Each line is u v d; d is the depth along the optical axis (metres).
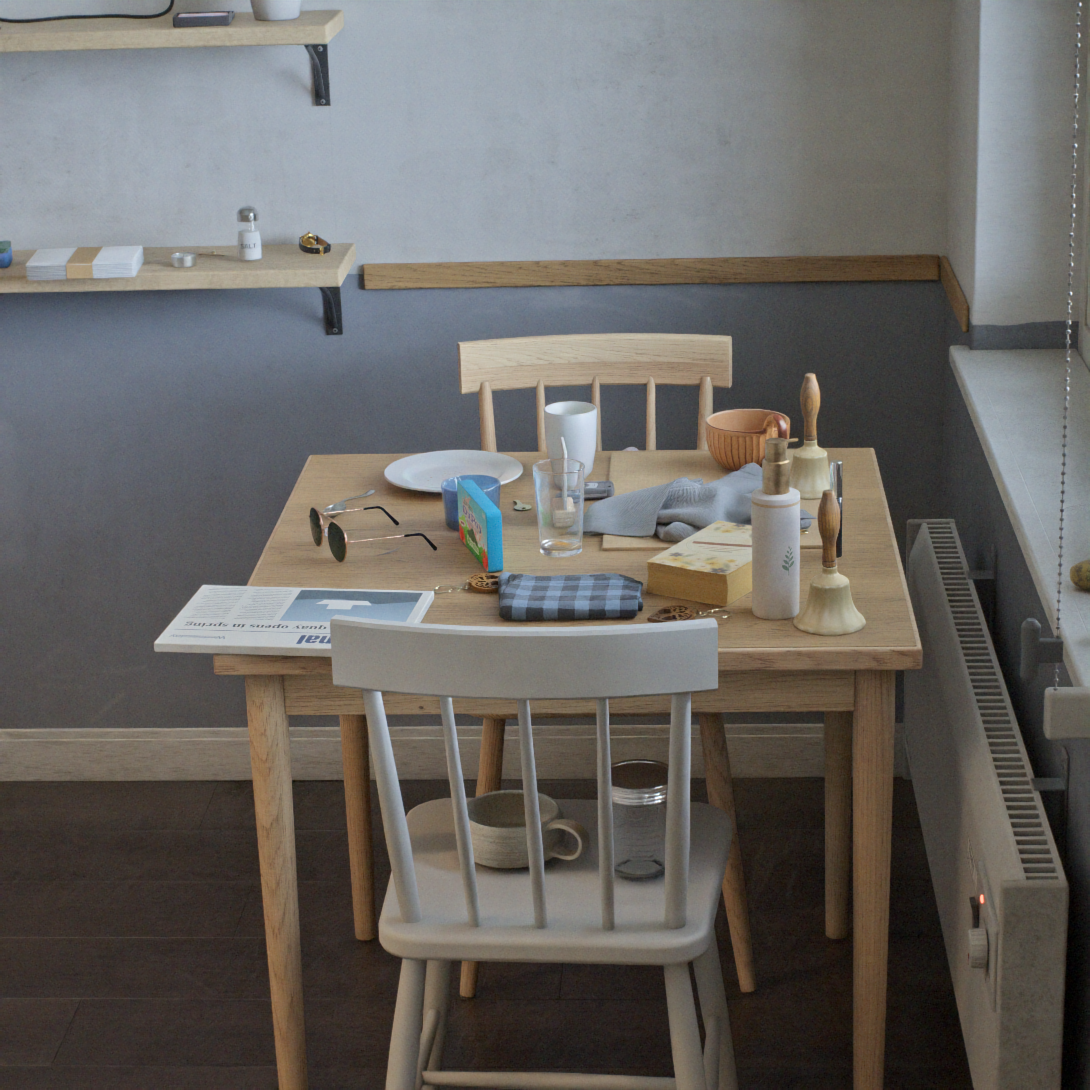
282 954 3.103
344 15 4.057
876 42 4.026
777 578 2.986
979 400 3.501
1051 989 2.643
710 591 3.054
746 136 4.083
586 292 4.176
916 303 4.153
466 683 2.701
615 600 3.024
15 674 4.440
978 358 3.715
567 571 3.187
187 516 4.333
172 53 4.090
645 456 3.631
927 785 3.464
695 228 4.134
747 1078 3.469
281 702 3.007
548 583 3.090
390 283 4.179
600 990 3.715
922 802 3.539
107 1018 3.676
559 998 3.698
